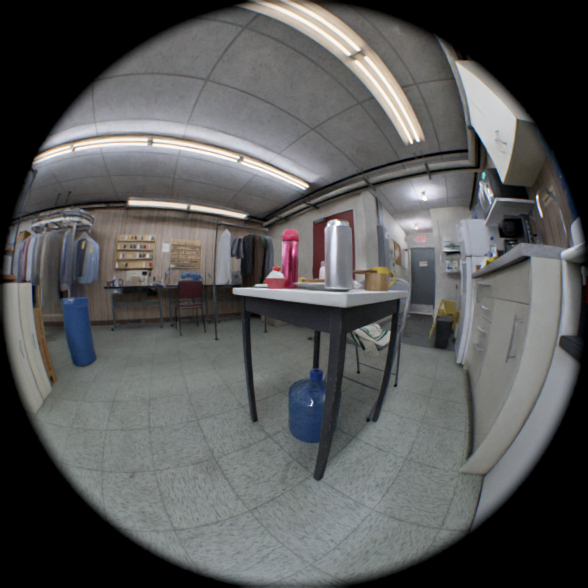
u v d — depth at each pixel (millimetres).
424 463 340
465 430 392
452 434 421
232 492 306
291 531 159
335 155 1696
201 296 2449
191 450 466
